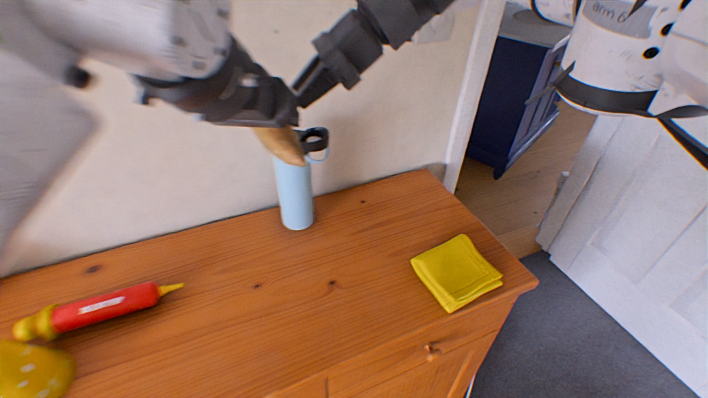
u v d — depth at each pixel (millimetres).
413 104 886
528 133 2330
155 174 728
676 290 1341
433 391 965
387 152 949
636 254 1443
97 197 710
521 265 755
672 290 1353
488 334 855
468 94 916
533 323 1583
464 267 720
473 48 843
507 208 2150
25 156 184
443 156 1048
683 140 264
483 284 688
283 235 806
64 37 238
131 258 749
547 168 2468
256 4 616
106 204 726
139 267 732
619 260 1514
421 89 868
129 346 608
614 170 1434
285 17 647
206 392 556
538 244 1936
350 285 708
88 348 605
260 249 774
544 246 1894
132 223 775
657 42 236
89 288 693
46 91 189
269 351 605
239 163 790
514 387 1379
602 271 1592
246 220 839
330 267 741
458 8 471
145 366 584
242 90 337
